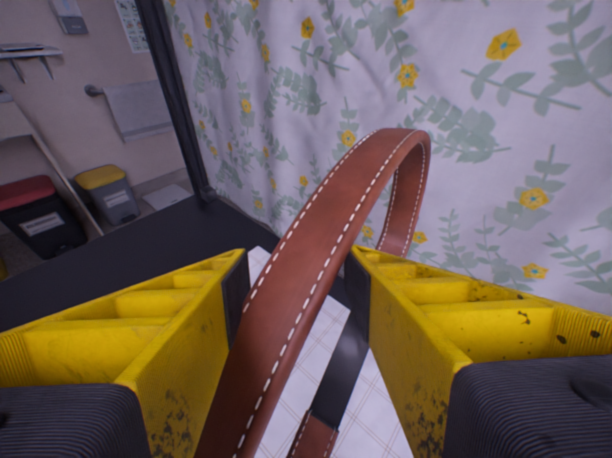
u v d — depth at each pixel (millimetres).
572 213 270
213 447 73
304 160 506
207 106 636
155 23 535
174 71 602
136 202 1894
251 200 708
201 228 711
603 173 241
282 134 496
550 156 263
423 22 273
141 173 2082
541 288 330
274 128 499
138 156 2008
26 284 556
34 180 1494
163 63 578
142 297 60
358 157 121
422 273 75
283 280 89
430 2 261
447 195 349
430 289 63
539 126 258
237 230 709
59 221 1530
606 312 300
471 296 63
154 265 606
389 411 396
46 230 1505
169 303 61
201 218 744
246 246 662
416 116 322
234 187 754
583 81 225
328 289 86
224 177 768
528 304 50
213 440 74
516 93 255
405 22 284
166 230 701
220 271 76
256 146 582
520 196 298
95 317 56
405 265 77
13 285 553
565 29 216
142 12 529
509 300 52
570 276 305
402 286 62
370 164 115
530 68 240
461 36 256
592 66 217
